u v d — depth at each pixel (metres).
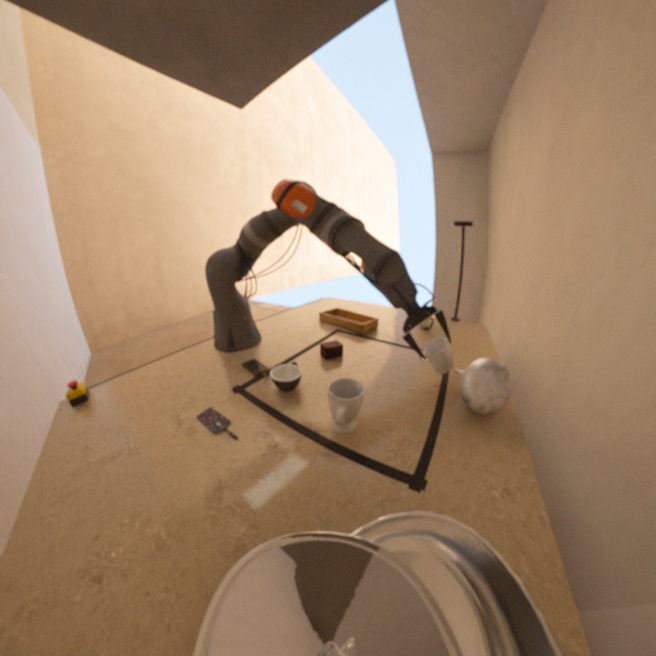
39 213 1.189
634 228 0.177
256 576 0.132
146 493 0.250
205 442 0.406
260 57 0.642
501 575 0.102
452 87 0.734
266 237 0.699
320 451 0.398
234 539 0.208
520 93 0.531
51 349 1.076
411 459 0.344
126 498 0.229
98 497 0.213
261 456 0.384
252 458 0.377
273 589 0.119
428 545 0.175
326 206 0.546
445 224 1.980
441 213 1.959
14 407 0.505
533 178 0.576
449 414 0.444
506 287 1.065
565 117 0.307
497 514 0.186
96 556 0.136
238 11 0.397
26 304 0.836
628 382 0.176
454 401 0.486
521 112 0.564
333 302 1.612
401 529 0.198
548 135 0.408
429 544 0.175
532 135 0.515
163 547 0.174
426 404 0.500
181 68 0.611
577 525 0.175
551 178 0.442
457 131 1.169
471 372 0.410
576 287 0.356
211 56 0.585
